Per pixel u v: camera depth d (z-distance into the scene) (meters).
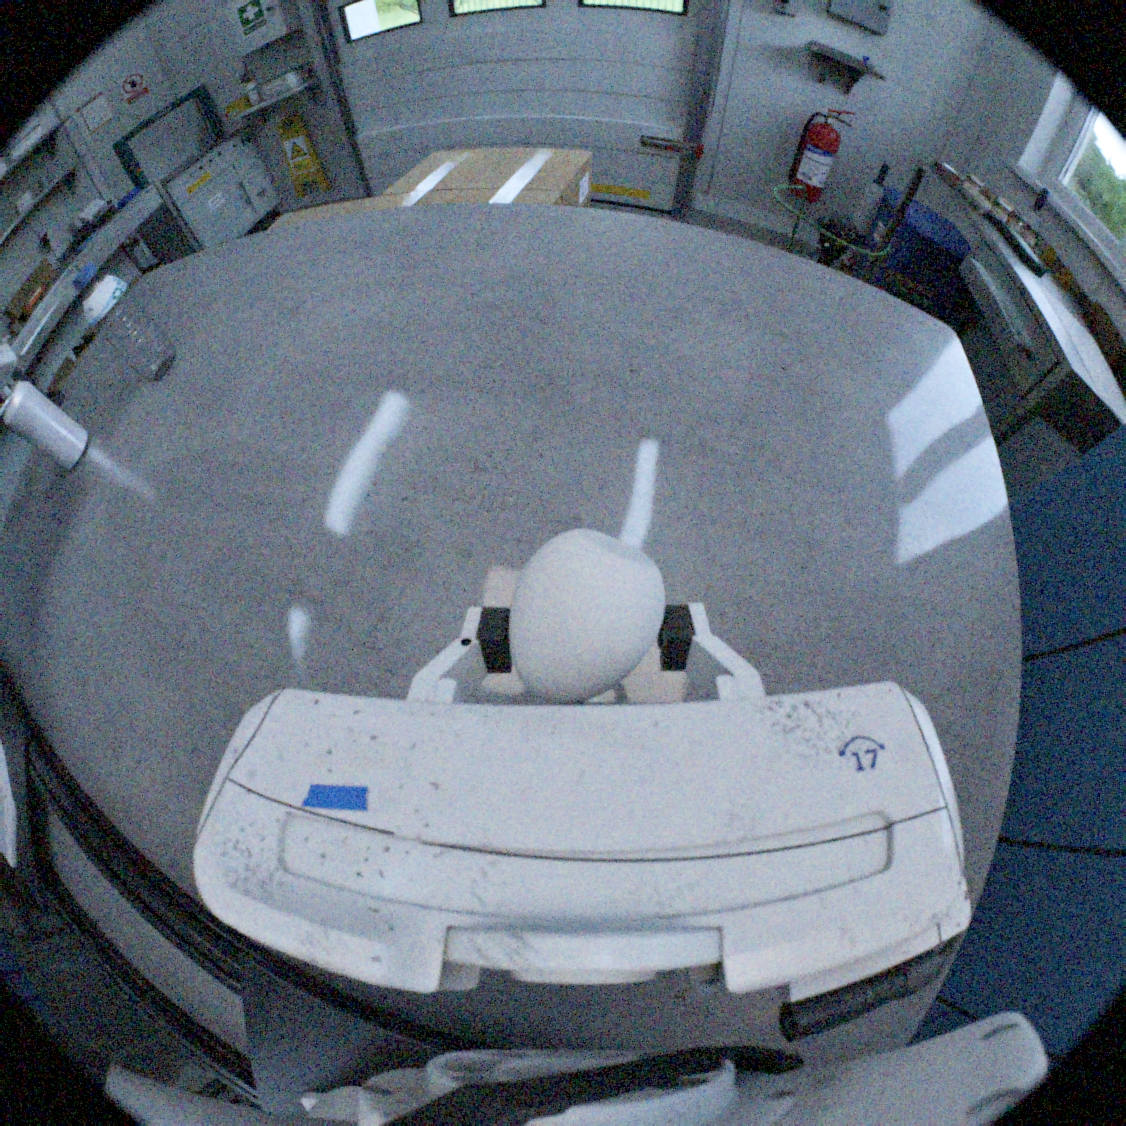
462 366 0.343
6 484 0.913
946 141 0.692
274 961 0.189
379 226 0.432
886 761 0.084
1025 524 0.486
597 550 0.126
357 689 0.266
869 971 0.053
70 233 0.645
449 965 0.073
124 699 0.256
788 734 0.095
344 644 0.275
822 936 0.056
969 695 0.252
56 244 0.636
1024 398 0.452
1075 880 0.164
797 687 0.263
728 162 1.366
